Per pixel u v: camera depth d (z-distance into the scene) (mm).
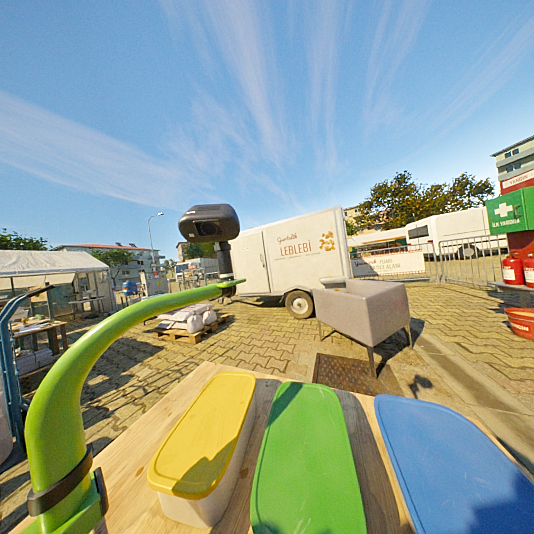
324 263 2319
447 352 1252
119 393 1320
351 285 1810
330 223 2247
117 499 212
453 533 124
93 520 120
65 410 119
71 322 4706
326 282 2211
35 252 4915
